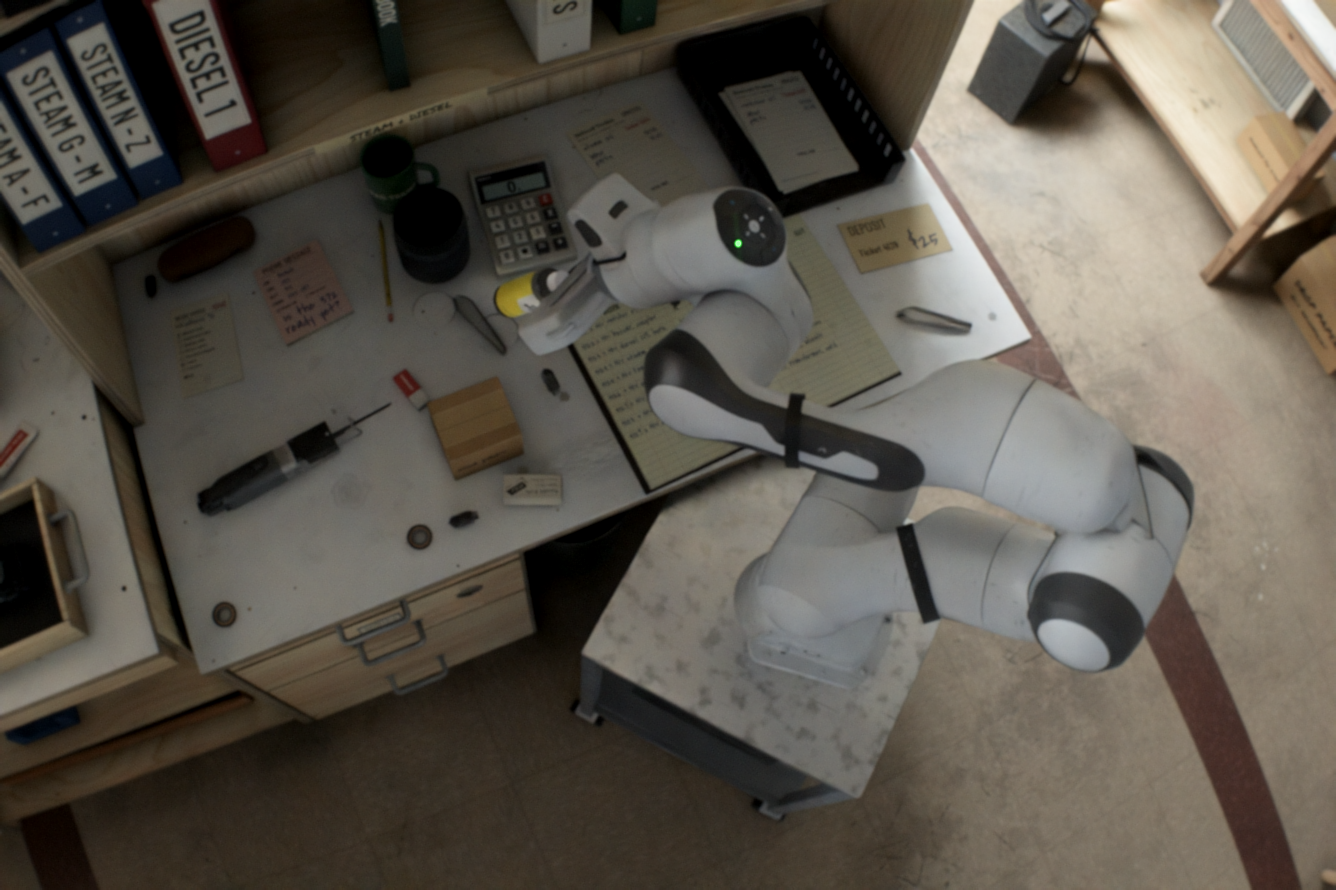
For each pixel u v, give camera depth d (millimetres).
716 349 888
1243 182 2430
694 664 1393
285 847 1887
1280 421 2408
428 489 1386
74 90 838
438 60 1119
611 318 1486
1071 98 2736
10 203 908
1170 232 2592
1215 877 1970
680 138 1626
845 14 1635
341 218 1530
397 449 1403
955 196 2561
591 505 1395
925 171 1642
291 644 1404
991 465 822
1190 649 2167
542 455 1416
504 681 2047
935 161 2598
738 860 1950
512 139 1603
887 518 1085
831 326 1508
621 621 1407
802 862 1955
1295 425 2408
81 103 857
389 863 1896
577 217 958
